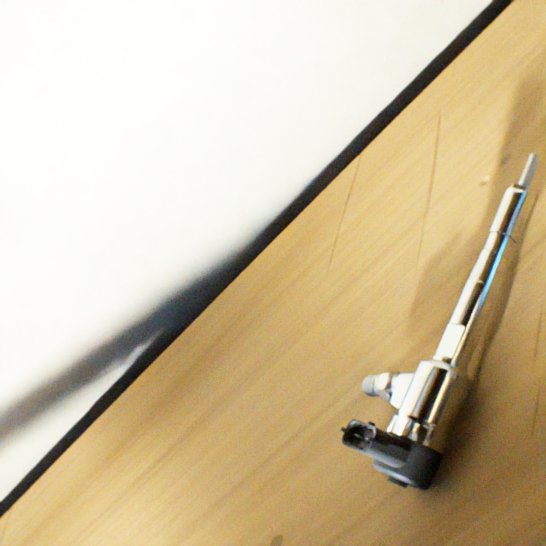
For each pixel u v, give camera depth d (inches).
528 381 5.18
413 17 6.93
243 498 6.49
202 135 7.21
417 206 6.46
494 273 5.42
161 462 7.36
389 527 5.46
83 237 7.56
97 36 6.53
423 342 5.90
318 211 7.24
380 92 7.29
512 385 5.25
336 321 6.57
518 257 5.61
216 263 7.99
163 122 7.07
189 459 7.12
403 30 6.99
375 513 5.59
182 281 8.04
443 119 6.63
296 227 7.36
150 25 6.57
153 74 6.81
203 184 7.49
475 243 5.92
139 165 7.26
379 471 5.33
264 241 7.95
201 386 7.39
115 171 7.25
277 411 6.62
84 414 8.76
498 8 7.01
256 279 7.46
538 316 5.32
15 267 7.60
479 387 5.42
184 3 6.51
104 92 6.82
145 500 7.31
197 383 7.45
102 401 8.70
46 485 8.51
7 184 7.11
